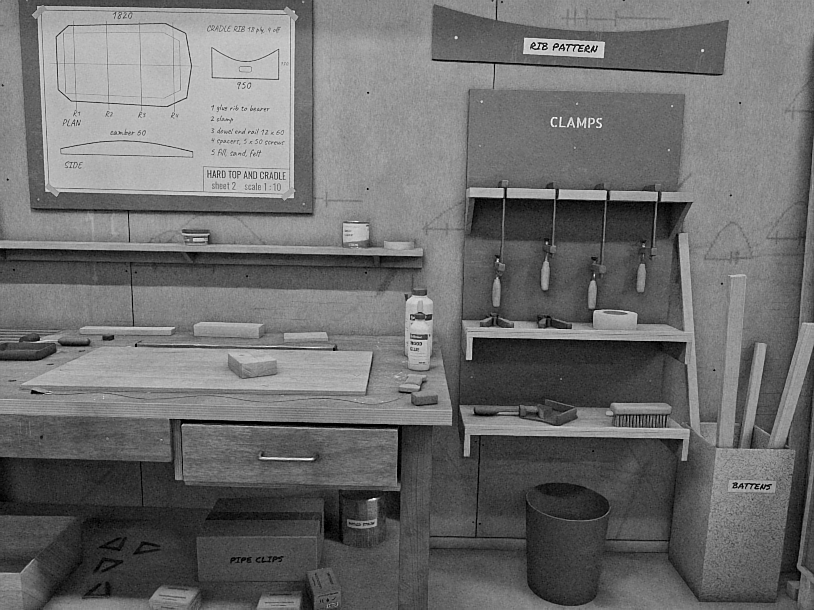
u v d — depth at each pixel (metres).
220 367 1.597
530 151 2.006
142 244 1.991
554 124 1.992
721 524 1.913
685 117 2.005
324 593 1.624
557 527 1.883
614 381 2.119
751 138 2.012
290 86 1.988
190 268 2.096
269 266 2.092
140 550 1.897
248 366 1.498
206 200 2.046
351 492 1.989
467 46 1.972
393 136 2.024
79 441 1.351
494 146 2.005
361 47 1.982
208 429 1.343
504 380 2.123
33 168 2.036
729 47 1.970
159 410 1.338
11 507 2.141
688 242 2.066
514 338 2.100
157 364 1.613
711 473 1.901
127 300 2.115
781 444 1.890
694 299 2.095
